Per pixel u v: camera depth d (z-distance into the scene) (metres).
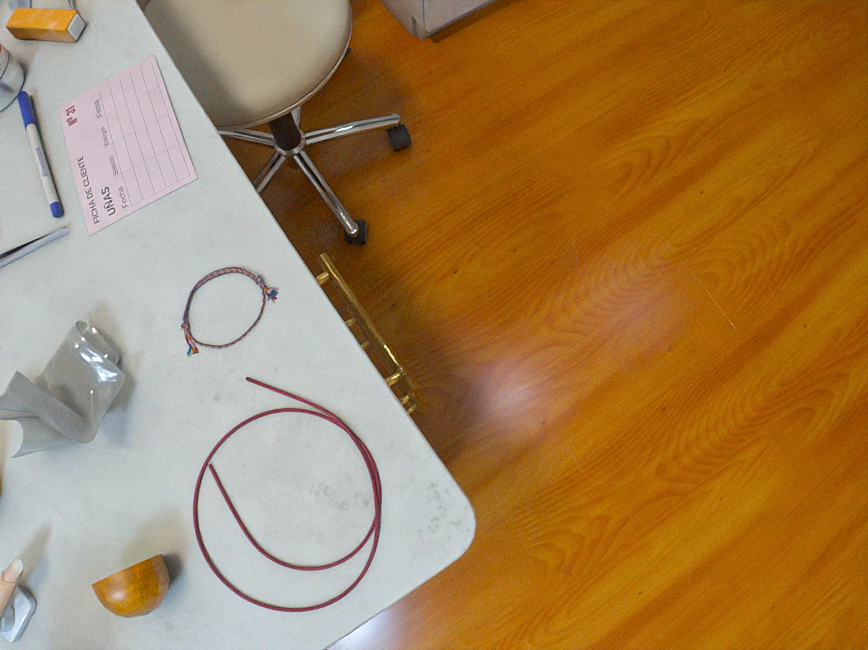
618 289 1.246
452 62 1.361
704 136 1.333
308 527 0.411
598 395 1.197
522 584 1.115
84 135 0.475
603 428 1.183
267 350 0.438
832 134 1.350
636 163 1.312
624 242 1.270
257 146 1.305
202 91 0.763
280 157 1.168
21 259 0.451
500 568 1.121
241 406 0.429
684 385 1.204
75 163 0.469
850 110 1.371
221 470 0.418
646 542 1.135
